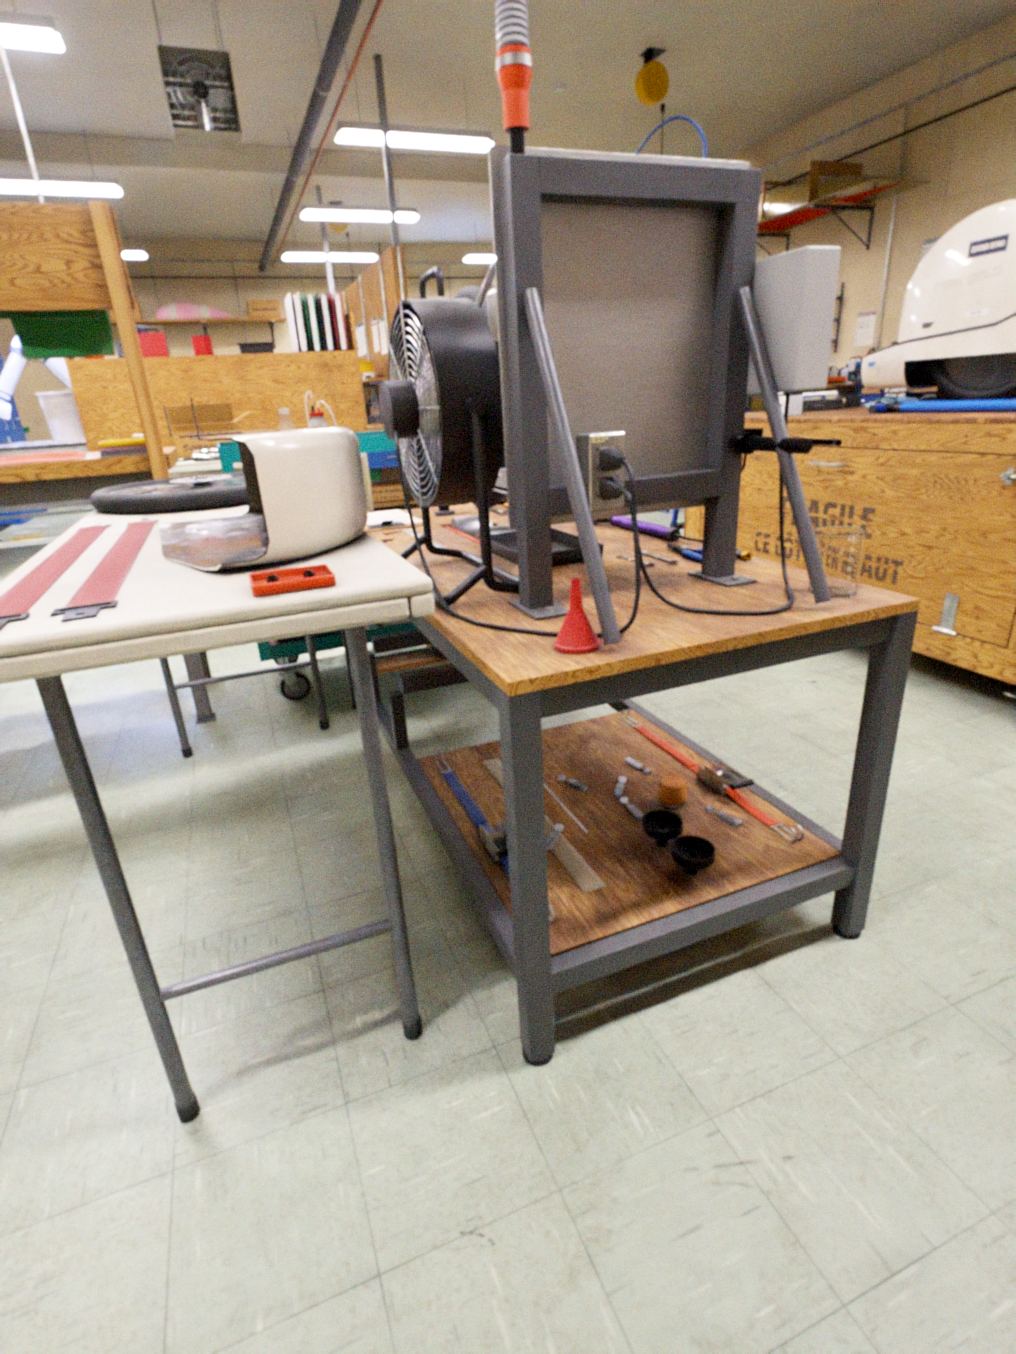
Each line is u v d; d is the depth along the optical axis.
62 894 1.478
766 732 1.984
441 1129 0.952
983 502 1.892
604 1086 0.997
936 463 1.995
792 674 2.369
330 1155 0.927
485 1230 0.832
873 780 1.108
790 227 6.992
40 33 3.663
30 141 5.978
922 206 5.864
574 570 1.298
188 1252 0.829
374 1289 0.783
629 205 0.950
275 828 1.668
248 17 4.458
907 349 2.280
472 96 5.806
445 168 7.202
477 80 5.524
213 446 3.502
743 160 7.568
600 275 0.971
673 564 1.290
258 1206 0.872
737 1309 0.747
